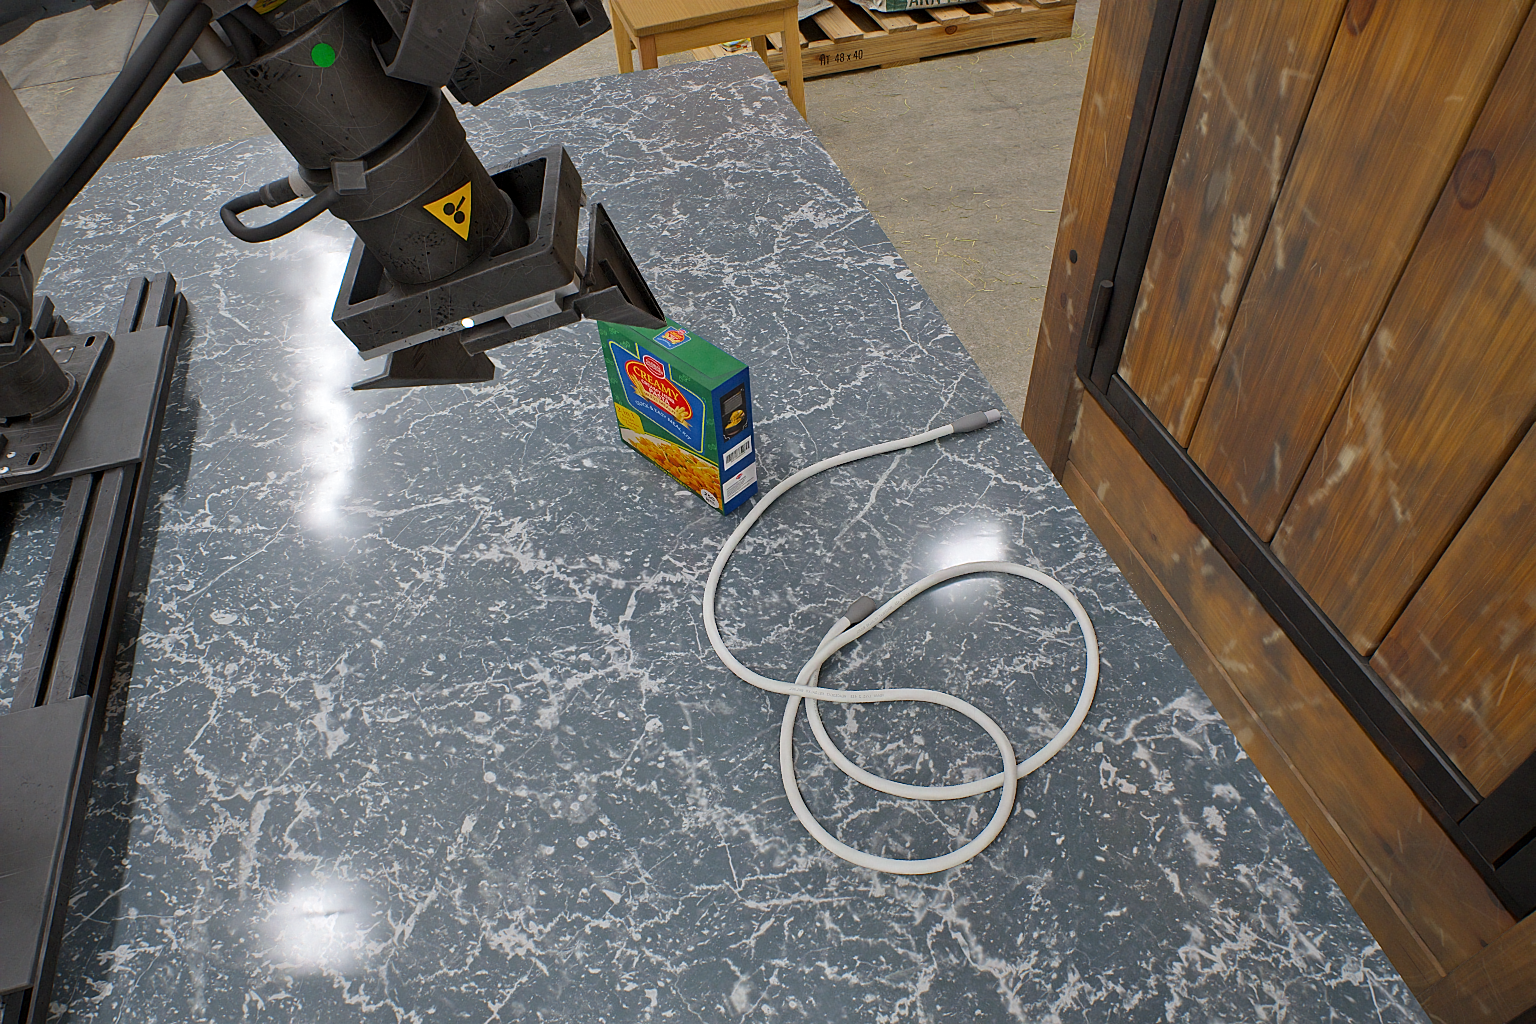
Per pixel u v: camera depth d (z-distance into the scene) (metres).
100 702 0.679
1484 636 0.703
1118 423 1.113
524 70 0.348
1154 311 0.996
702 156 1.183
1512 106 0.590
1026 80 3.025
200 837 0.618
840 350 0.919
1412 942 0.872
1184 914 0.558
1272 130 0.782
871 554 0.749
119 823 0.626
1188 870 0.575
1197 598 1.074
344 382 0.922
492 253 0.390
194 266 1.072
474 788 0.632
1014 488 0.789
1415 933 0.869
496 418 0.876
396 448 0.856
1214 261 0.889
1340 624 0.844
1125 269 1.019
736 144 1.200
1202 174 0.876
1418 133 0.656
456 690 0.684
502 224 0.395
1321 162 0.742
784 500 0.792
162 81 0.297
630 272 0.465
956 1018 0.527
